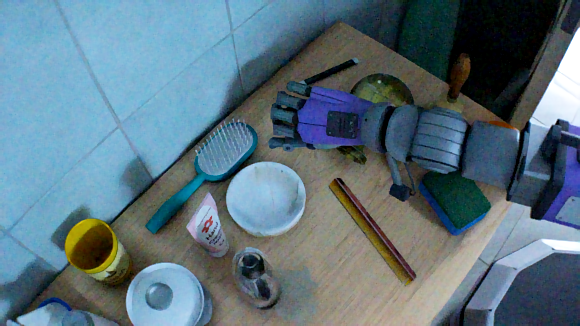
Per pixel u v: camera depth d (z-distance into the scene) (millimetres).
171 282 573
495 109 1686
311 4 791
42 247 593
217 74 703
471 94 1724
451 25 1156
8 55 402
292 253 657
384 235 661
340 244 661
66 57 465
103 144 590
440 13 1136
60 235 613
